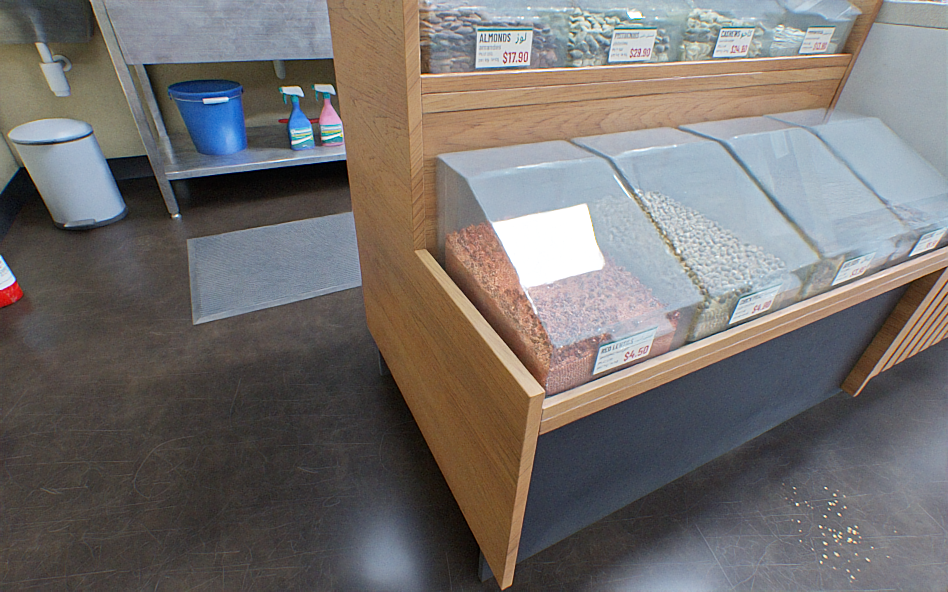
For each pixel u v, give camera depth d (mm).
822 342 924
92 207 1852
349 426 1130
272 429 1113
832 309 758
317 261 1734
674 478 1036
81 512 931
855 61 989
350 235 1909
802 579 880
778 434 1161
